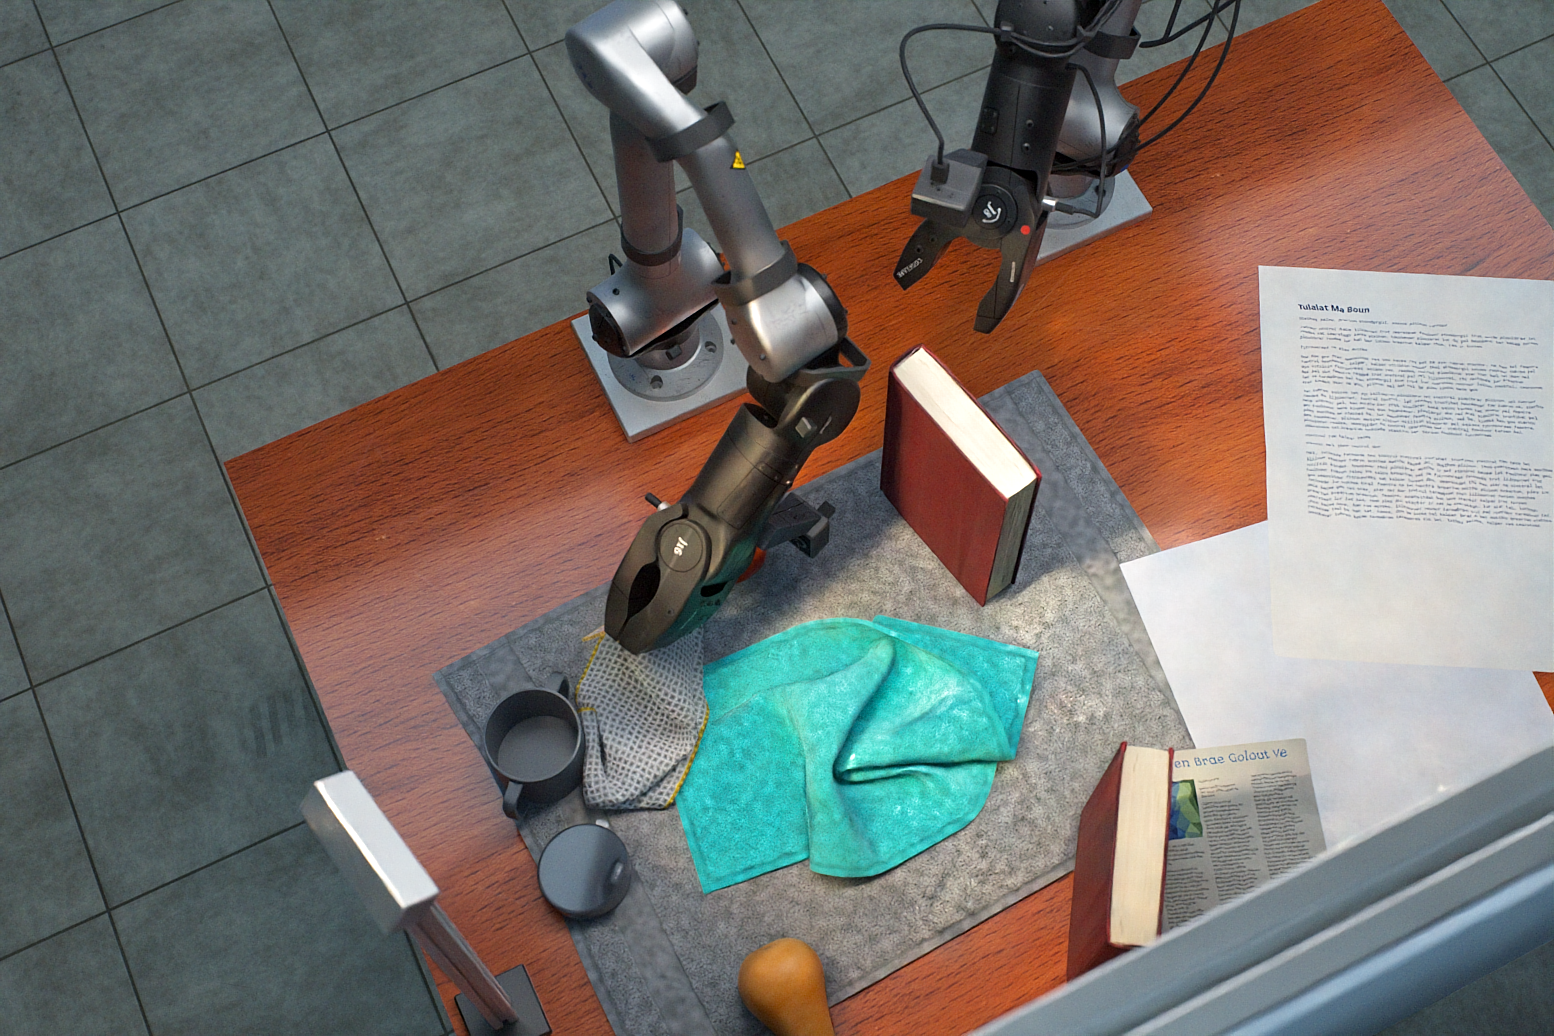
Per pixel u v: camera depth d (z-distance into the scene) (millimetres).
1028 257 1531
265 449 1762
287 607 1701
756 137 2843
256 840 2425
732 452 1484
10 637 2532
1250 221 1859
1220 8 1657
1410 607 1700
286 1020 2337
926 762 1617
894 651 1664
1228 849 1614
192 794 2449
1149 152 1890
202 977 2358
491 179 2813
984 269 1837
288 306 2729
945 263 1840
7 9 2933
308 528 1731
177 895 2398
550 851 1589
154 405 2667
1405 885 726
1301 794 1632
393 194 2803
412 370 2689
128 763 2465
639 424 1756
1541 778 733
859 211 1863
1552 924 1201
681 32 1347
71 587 2560
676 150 1338
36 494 2614
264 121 2853
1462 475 1747
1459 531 1728
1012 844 1613
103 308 2728
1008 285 1527
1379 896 724
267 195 2802
